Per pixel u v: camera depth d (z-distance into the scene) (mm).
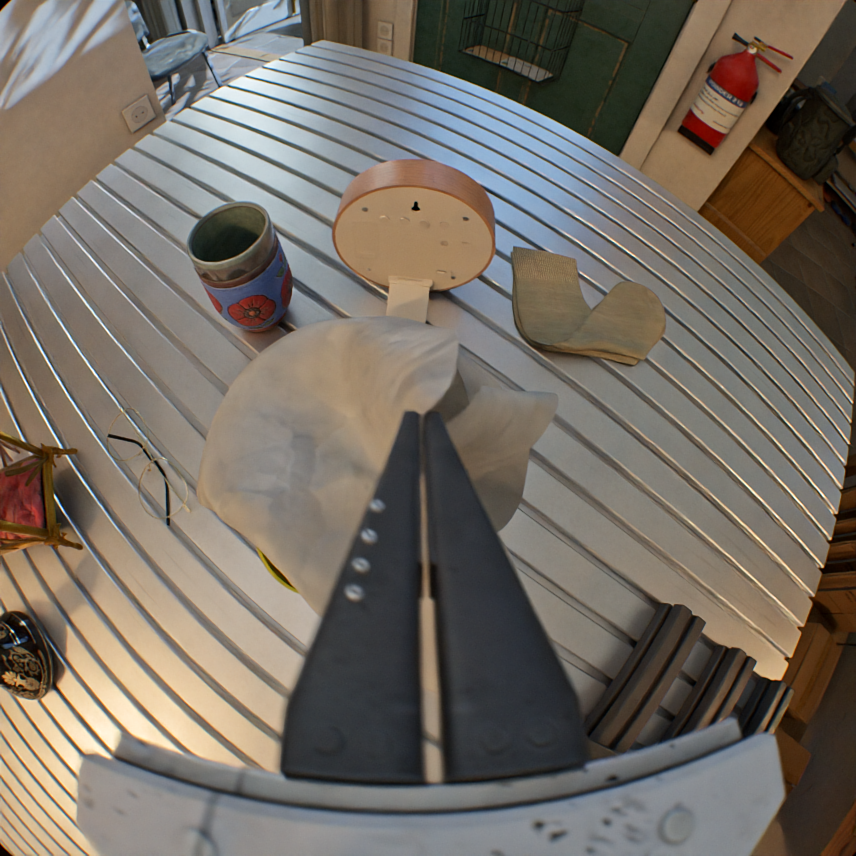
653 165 1123
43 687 247
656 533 381
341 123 538
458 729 54
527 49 1023
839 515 959
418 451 112
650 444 414
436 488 100
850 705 691
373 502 93
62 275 415
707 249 517
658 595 362
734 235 1466
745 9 467
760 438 427
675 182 1116
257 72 585
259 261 306
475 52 1062
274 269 329
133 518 340
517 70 1031
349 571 78
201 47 1180
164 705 288
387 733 52
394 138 521
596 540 375
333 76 581
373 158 513
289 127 520
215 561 339
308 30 1229
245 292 322
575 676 334
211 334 404
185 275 424
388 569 79
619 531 379
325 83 575
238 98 550
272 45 1885
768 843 541
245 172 483
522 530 372
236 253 365
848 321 1593
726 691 295
